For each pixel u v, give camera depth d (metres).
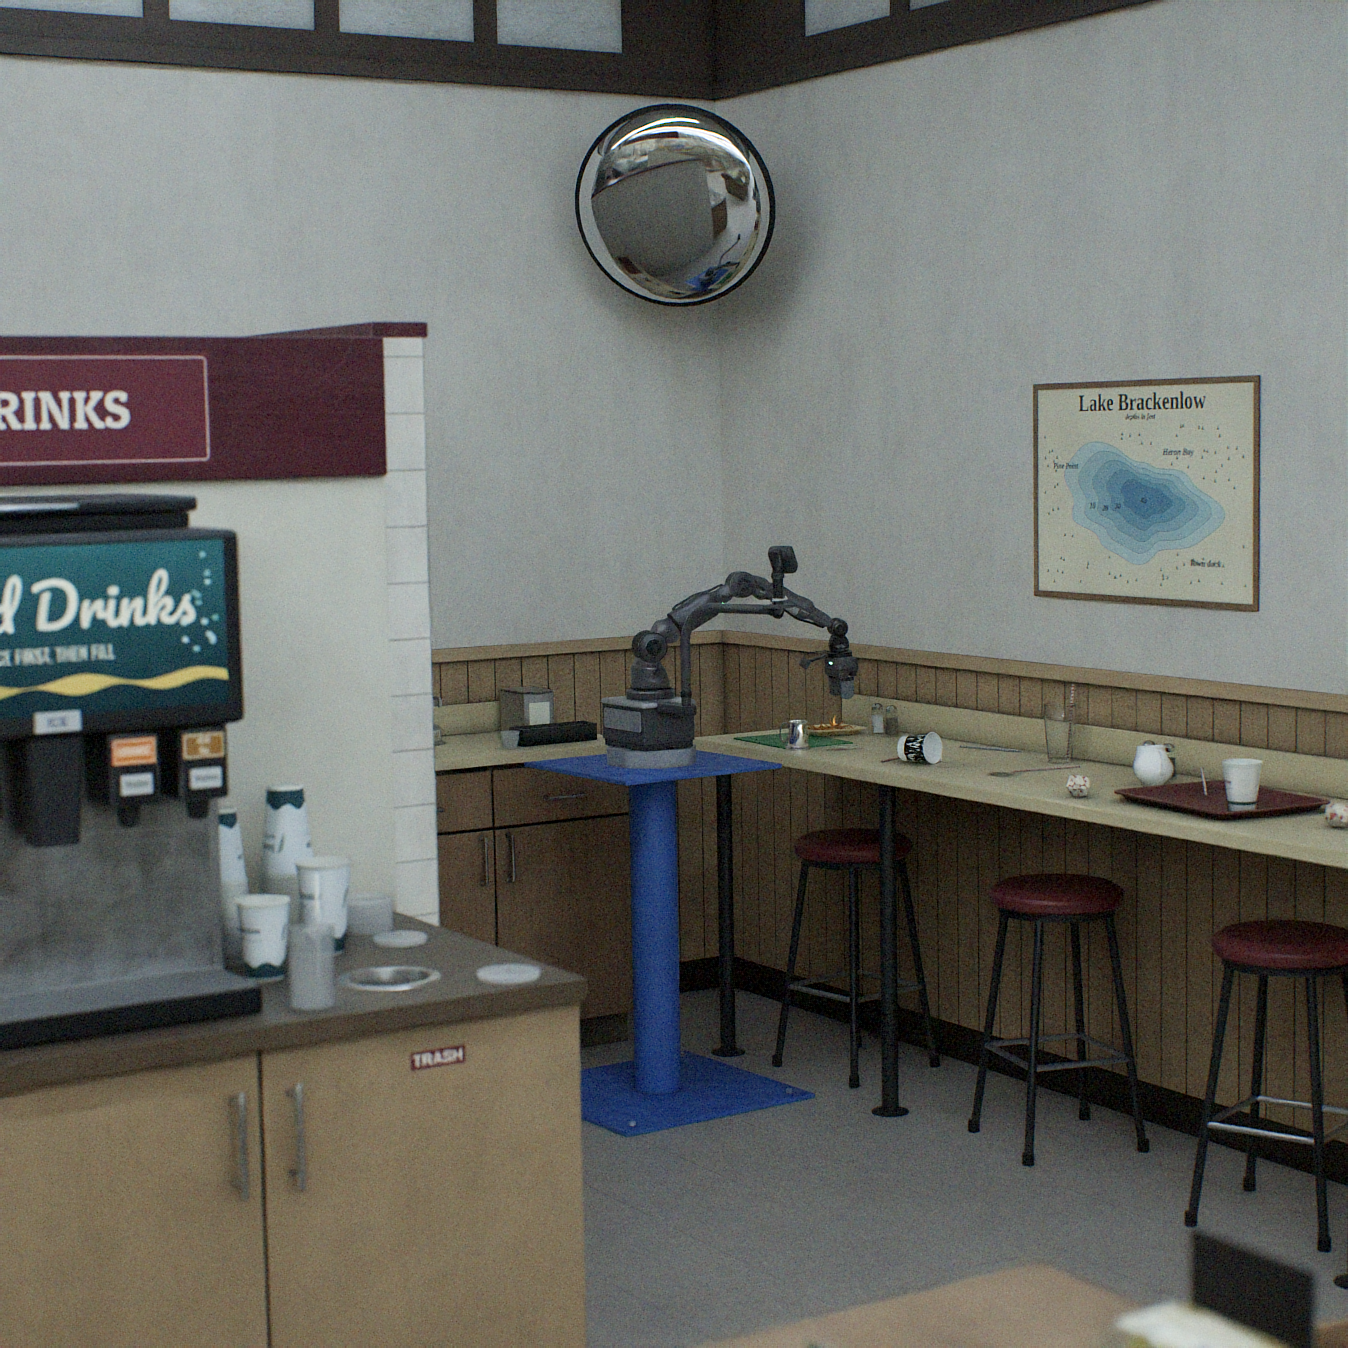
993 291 6.739
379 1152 4.029
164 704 3.915
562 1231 4.223
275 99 7.057
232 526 4.569
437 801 6.918
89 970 4.015
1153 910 6.352
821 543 7.499
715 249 7.250
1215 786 5.913
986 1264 5.349
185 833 4.085
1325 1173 5.402
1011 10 6.569
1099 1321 2.344
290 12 7.060
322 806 4.705
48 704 3.816
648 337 7.763
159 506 4.036
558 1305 4.229
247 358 4.545
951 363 6.913
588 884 7.193
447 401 7.411
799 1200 5.818
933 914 7.138
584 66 7.552
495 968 4.278
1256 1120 5.782
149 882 4.058
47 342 4.348
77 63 6.749
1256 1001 5.725
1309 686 5.855
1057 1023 6.703
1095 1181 5.922
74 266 6.785
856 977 6.827
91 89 6.775
